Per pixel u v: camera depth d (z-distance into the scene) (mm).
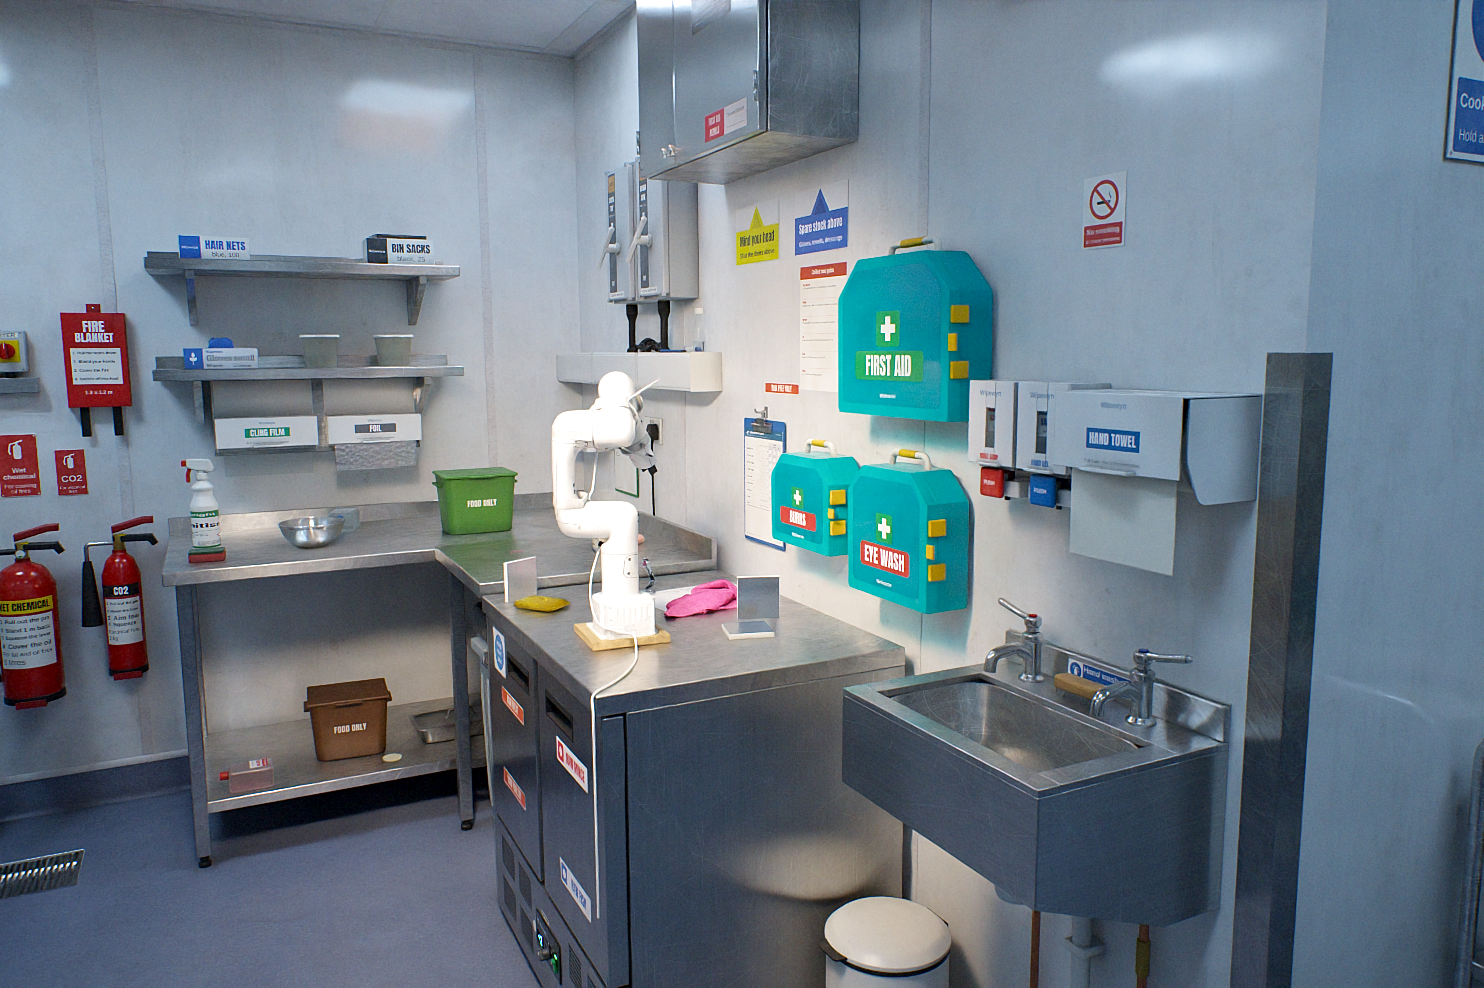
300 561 3086
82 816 3444
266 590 3697
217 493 3592
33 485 3347
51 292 3313
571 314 4081
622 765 1945
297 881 3010
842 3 2244
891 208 2210
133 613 3411
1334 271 1406
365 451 3580
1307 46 1367
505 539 3416
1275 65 1409
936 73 2048
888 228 2224
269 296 3595
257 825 3369
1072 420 1563
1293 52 1385
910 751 1633
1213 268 1516
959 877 2149
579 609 2544
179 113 3414
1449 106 1478
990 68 1909
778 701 2078
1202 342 1541
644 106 2730
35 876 3051
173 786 3630
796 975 2175
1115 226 1670
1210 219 1515
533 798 2402
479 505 3508
